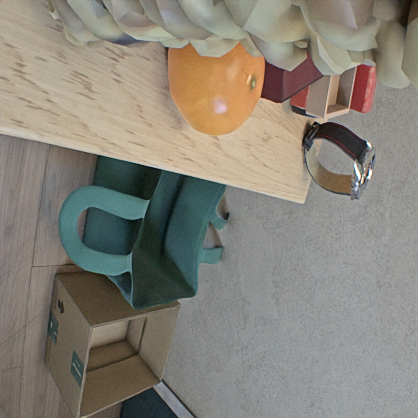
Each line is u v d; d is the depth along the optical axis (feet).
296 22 0.198
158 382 3.930
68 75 0.446
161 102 0.605
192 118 0.553
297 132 1.132
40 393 3.515
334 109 0.988
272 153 1.025
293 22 0.194
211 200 3.294
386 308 2.565
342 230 2.854
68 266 3.372
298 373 3.064
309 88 0.896
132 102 0.553
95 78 0.483
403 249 2.496
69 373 3.029
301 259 3.106
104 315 2.981
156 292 3.230
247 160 0.916
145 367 4.069
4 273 2.787
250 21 0.179
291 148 1.130
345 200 2.845
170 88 0.557
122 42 0.328
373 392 2.584
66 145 0.483
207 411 3.773
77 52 0.446
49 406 3.683
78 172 3.143
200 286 3.912
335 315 2.860
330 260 2.917
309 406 2.966
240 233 3.573
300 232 3.123
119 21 0.258
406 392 2.398
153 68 0.565
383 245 2.609
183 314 4.075
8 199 2.636
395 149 2.561
